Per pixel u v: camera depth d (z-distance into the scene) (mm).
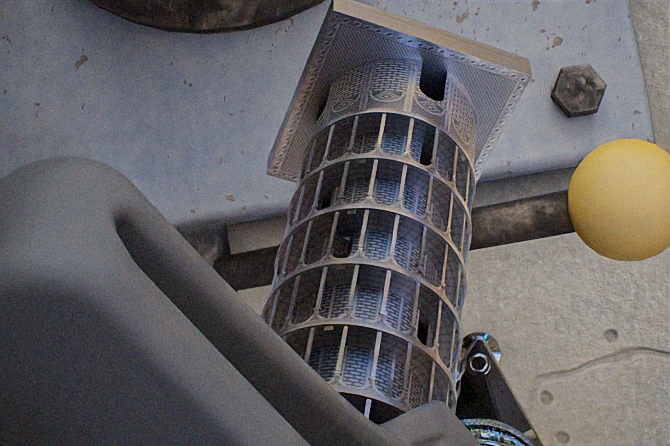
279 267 208
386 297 184
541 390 375
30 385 62
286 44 370
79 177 63
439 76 232
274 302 192
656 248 279
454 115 225
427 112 220
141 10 366
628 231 274
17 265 58
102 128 375
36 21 378
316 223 201
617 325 374
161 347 61
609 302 374
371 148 216
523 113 363
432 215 210
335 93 229
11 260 58
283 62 370
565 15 362
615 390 373
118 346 60
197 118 372
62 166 64
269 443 66
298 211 208
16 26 378
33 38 378
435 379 184
